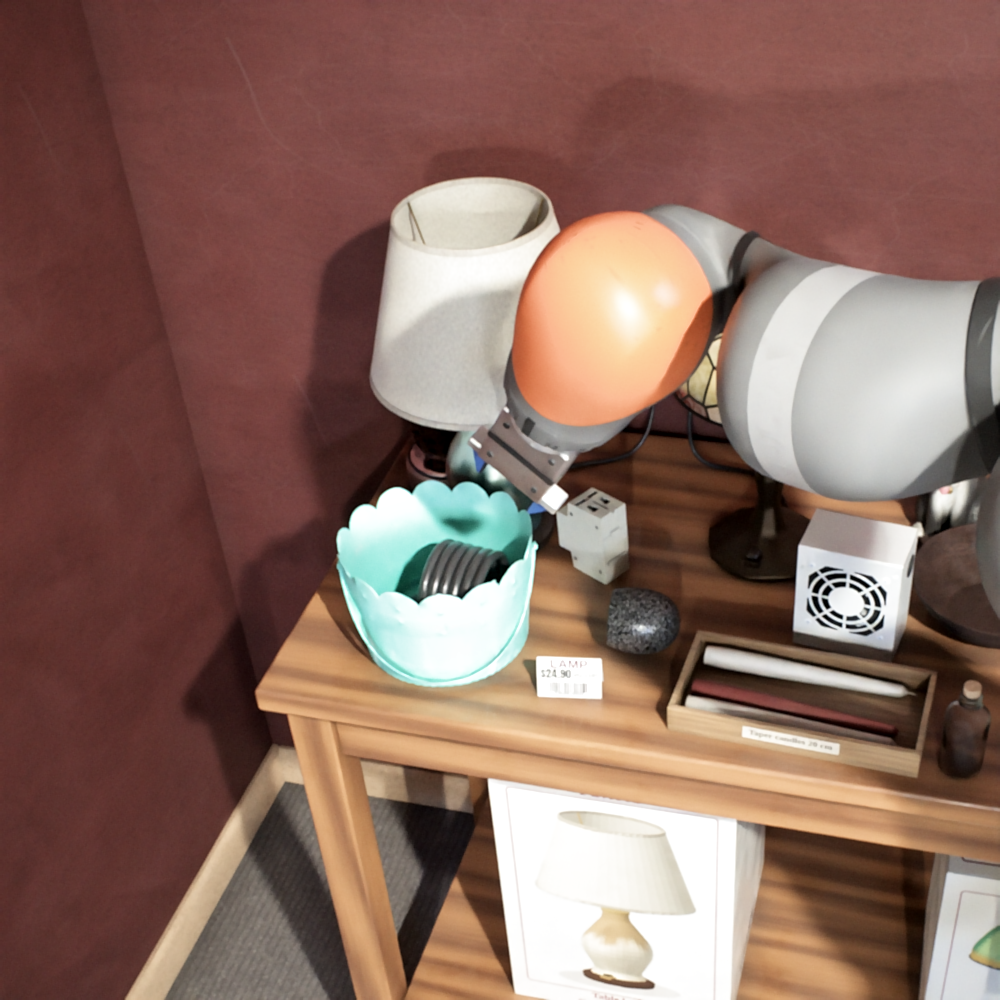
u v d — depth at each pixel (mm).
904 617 1490
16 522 1663
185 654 2086
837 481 866
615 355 961
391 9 1562
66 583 1775
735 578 1590
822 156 1545
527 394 1064
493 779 1626
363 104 1641
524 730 1433
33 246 1625
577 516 1564
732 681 1462
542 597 1581
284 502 2060
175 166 1755
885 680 1445
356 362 1872
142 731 1998
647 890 1686
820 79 1494
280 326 1867
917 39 1445
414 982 1906
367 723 1480
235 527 2116
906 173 1533
